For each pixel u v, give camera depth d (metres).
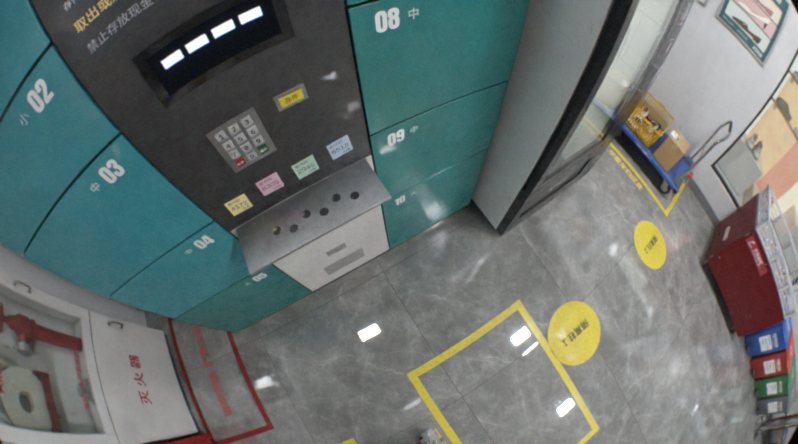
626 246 1.516
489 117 0.953
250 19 0.333
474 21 0.555
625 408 1.059
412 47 0.551
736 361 0.896
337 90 0.559
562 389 1.193
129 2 0.180
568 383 1.203
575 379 1.207
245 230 0.719
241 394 1.258
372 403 1.249
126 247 0.499
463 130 0.938
